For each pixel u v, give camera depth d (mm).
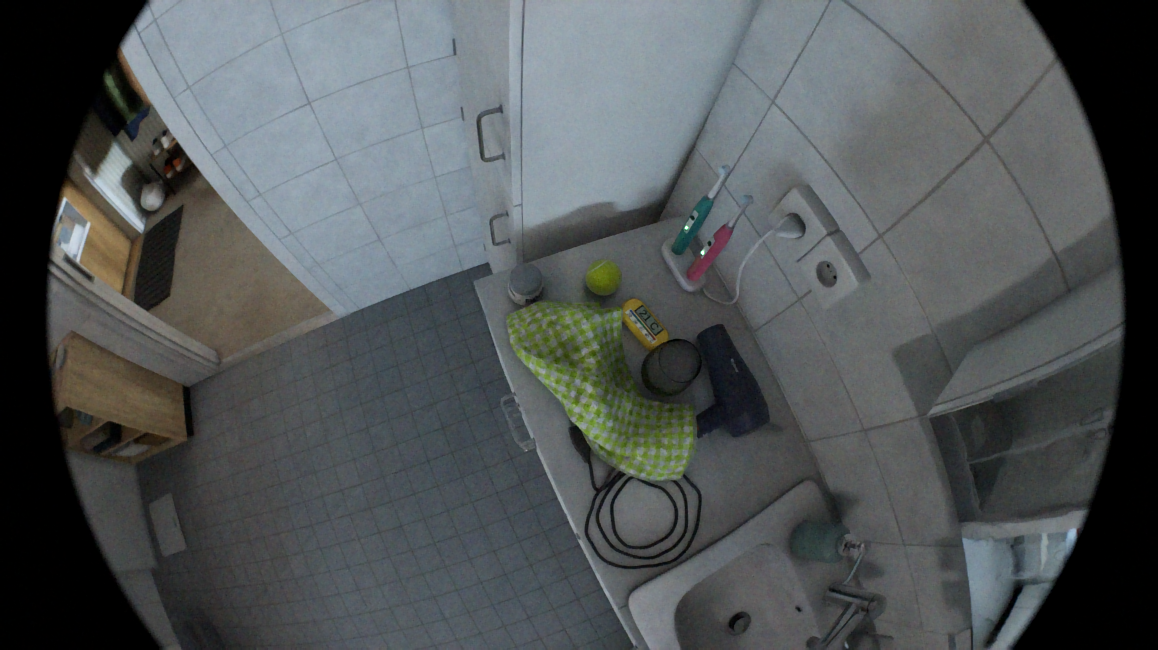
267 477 1143
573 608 1156
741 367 606
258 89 513
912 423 400
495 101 495
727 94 539
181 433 1014
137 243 1378
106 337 603
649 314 678
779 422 652
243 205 733
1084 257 122
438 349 1482
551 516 1293
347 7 485
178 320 1292
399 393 1389
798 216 487
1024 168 169
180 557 828
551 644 1082
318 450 1240
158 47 245
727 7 381
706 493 588
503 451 1365
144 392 830
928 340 355
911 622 379
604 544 538
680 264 734
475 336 1524
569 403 557
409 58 677
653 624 476
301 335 1406
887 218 368
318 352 1393
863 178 380
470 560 1185
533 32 344
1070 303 136
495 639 1063
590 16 349
